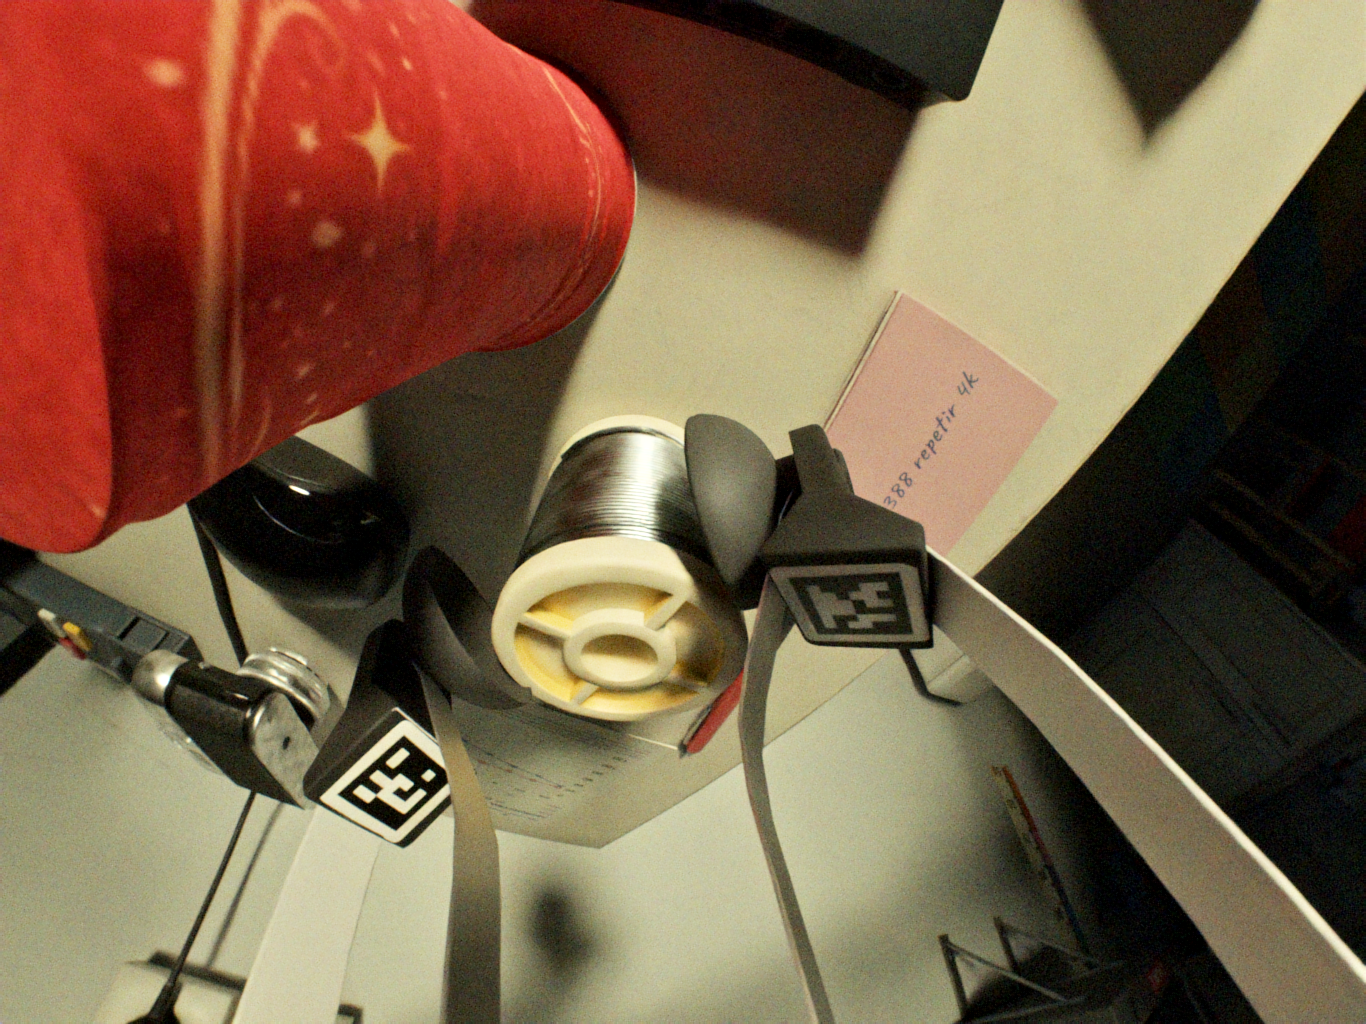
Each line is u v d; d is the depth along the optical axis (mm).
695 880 458
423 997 239
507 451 134
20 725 166
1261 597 866
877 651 205
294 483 107
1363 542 594
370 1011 209
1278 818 784
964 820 769
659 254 104
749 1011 347
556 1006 284
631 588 84
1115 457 1017
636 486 98
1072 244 100
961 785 859
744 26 67
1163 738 1010
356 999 210
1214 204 85
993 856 718
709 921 422
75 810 166
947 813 763
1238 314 738
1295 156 69
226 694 129
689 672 99
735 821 552
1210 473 1073
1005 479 150
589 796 292
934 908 560
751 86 80
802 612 60
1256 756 731
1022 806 906
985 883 648
